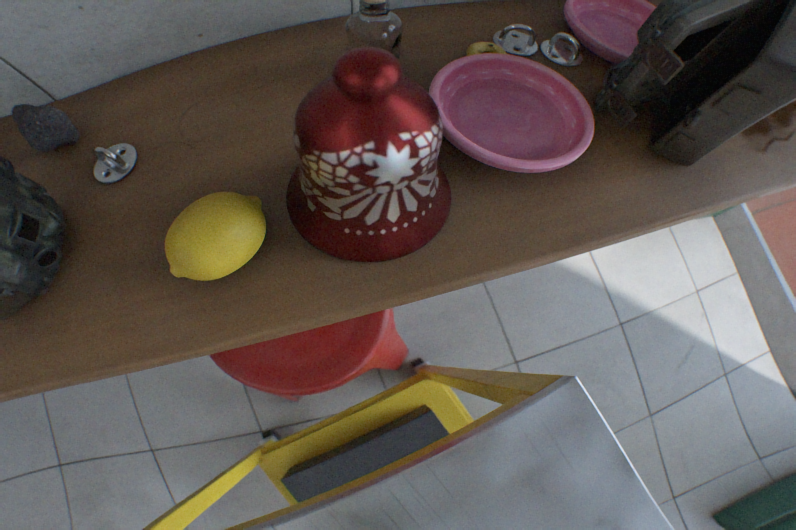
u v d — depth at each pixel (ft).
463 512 0.716
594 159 1.016
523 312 3.560
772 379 3.433
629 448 3.245
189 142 0.991
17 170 0.964
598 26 1.141
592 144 1.029
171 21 0.941
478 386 1.349
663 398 3.373
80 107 1.025
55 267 0.862
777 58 0.621
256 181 0.965
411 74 1.065
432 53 1.092
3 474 2.963
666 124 1.052
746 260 3.785
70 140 0.953
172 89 1.040
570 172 1.001
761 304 3.653
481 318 3.535
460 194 0.972
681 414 3.330
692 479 3.152
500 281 3.625
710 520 3.052
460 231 0.948
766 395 3.386
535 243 0.947
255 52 1.079
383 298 0.903
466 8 1.161
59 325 0.854
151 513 2.944
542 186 0.987
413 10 1.147
